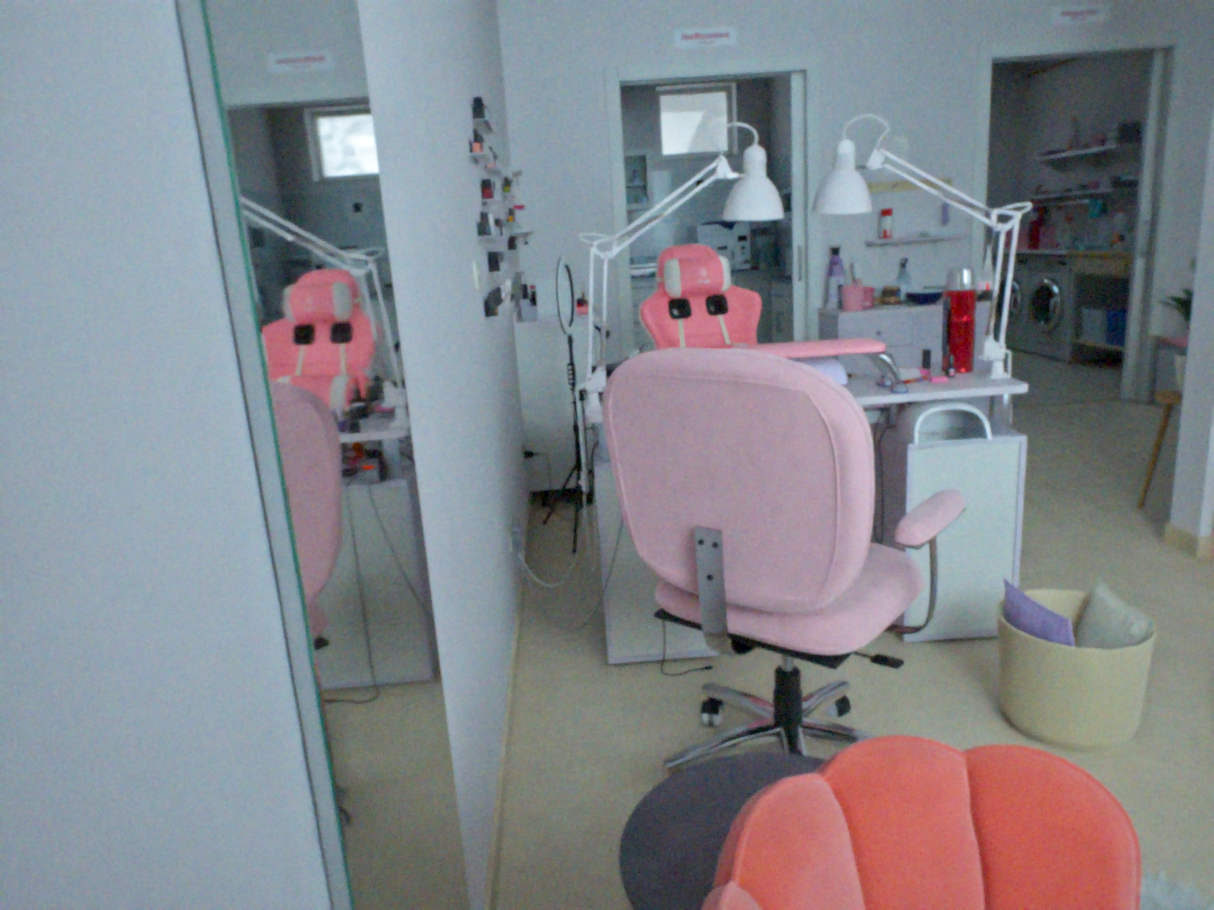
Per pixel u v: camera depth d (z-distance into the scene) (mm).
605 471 2375
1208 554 2998
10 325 348
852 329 4776
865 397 2326
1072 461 4238
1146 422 4890
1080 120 7443
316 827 672
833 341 2380
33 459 356
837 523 1456
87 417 398
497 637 2130
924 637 2519
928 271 5118
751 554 1577
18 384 350
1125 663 1885
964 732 2083
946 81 4862
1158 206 5104
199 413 518
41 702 349
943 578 2482
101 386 411
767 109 7461
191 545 493
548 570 3291
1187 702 2145
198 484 509
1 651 327
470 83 2593
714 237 7086
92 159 420
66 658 368
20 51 369
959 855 820
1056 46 4838
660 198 7587
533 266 4984
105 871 384
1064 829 817
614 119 4802
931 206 5026
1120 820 825
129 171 455
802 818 732
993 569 2477
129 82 463
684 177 7555
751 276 7238
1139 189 5154
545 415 3932
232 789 523
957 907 816
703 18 4712
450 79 2048
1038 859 822
